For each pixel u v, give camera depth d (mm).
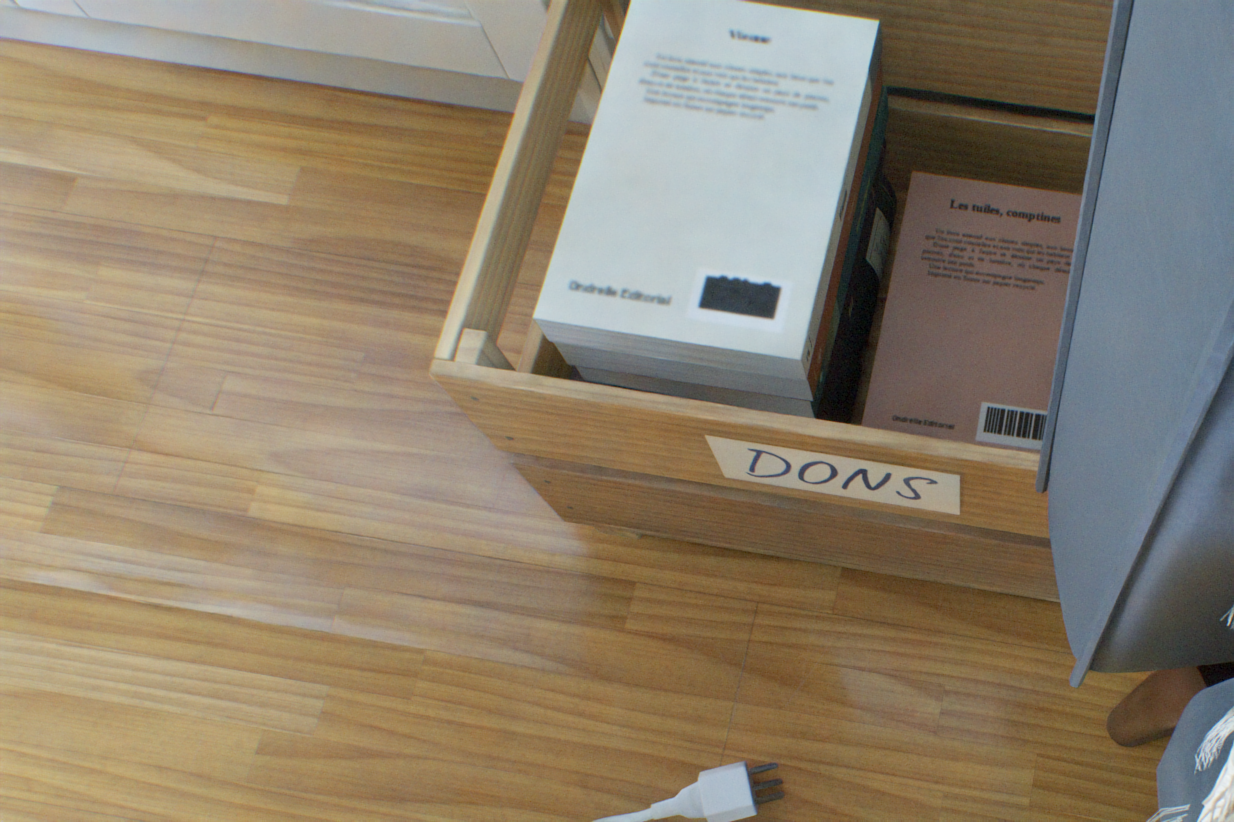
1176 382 268
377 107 889
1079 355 385
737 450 606
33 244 855
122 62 901
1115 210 301
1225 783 309
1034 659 765
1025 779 742
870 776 743
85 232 858
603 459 654
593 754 747
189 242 855
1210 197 221
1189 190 233
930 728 752
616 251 604
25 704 757
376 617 774
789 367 596
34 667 764
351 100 891
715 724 753
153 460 806
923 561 729
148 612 775
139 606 776
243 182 870
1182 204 240
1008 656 766
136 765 746
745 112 629
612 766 745
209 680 761
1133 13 263
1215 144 214
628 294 597
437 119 886
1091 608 441
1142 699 642
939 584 780
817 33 643
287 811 737
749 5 649
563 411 597
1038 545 671
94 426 813
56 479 802
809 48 641
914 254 732
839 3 681
